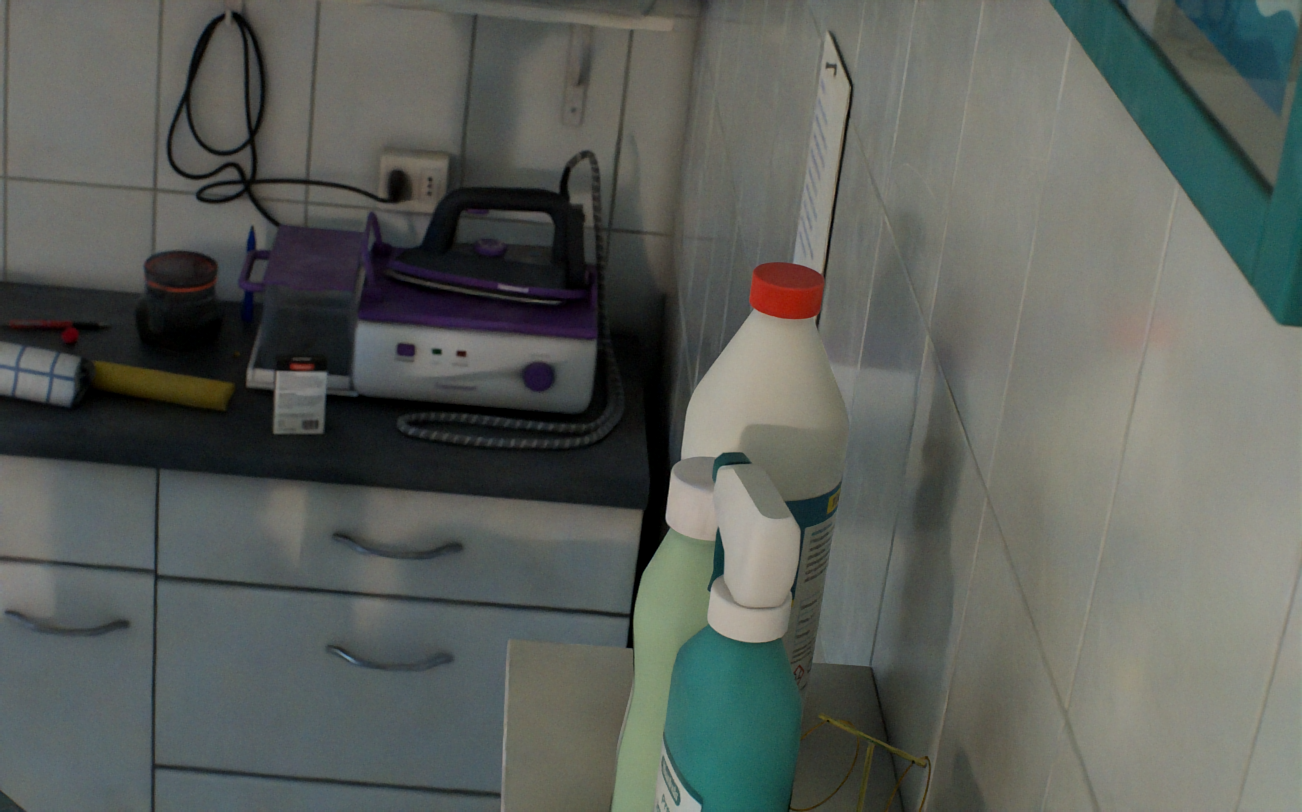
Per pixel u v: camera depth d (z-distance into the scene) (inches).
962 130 51.06
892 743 52.89
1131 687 34.80
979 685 44.80
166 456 109.79
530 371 114.23
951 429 49.57
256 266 124.77
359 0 108.57
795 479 48.94
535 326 114.19
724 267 97.71
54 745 117.60
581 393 115.57
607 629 116.01
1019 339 44.01
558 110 121.90
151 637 115.18
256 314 124.21
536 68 120.90
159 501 112.07
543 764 50.85
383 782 119.27
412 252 116.79
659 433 122.87
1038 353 42.44
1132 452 35.88
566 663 54.79
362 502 112.54
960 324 49.48
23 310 121.28
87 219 123.23
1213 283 32.53
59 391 110.63
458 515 113.04
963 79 51.26
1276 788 28.22
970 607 46.20
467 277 116.11
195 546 113.16
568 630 115.95
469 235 124.59
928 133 54.90
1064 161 41.66
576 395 115.53
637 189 123.91
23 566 113.30
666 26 109.74
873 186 62.09
